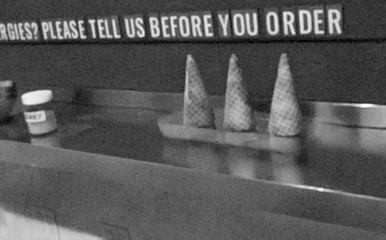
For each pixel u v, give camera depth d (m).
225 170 0.969
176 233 1.491
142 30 1.367
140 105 1.443
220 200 0.975
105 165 1.128
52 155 1.222
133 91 1.444
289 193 0.886
